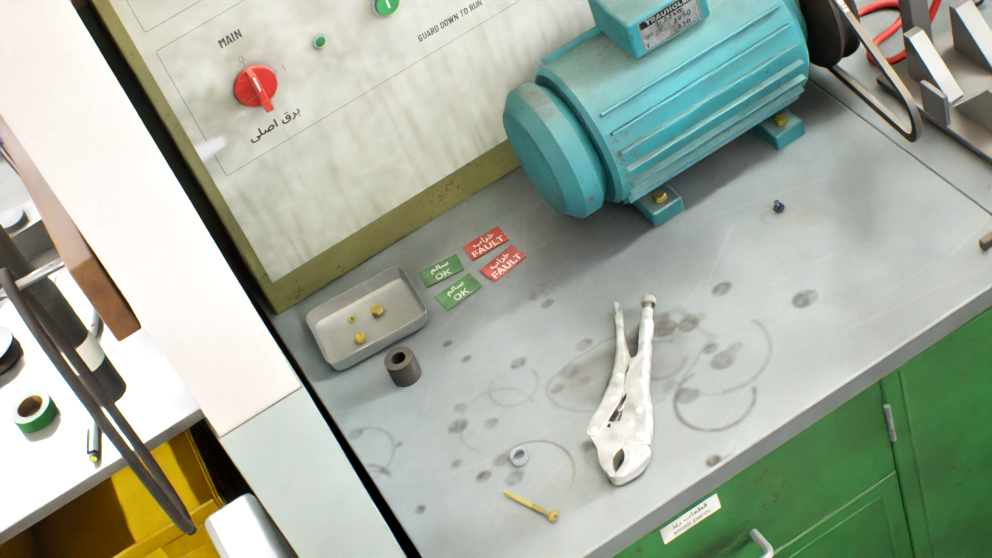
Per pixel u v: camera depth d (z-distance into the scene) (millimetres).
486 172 1930
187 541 2020
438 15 1773
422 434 1706
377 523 1374
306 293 1904
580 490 1591
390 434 1720
